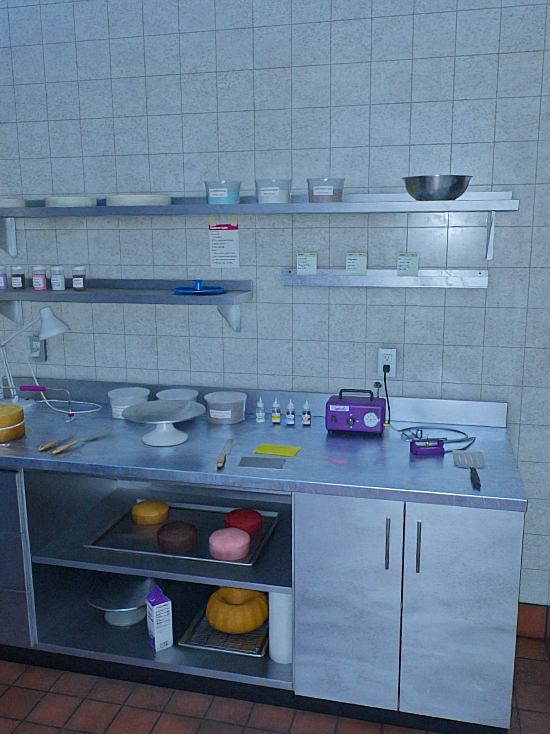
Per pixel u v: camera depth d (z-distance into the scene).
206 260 2.815
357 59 2.523
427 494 2.007
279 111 2.627
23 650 2.627
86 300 2.706
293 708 2.383
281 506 2.885
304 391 2.822
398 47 2.481
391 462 2.253
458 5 2.407
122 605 2.567
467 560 2.042
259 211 2.418
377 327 2.697
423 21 2.444
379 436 2.529
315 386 2.806
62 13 2.761
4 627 2.524
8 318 3.014
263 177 2.692
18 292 2.775
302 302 2.751
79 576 2.807
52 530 2.595
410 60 2.479
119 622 2.628
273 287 2.768
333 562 2.150
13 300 2.787
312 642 2.223
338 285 2.680
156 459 2.300
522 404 2.619
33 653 2.618
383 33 2.484
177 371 2.944
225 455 2.302
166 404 2.572
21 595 2.476
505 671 2.081
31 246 2.998
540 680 2.523
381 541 2.097
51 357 3.082
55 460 2.300
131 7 2.688
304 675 2.254
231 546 2.404
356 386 2.764
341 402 2.540
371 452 2.354
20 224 2.990
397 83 2.505
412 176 2.314
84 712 2.375
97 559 2.436
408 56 2.478
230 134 2.690
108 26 2.725
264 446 2.420
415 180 2.317
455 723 2.244
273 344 2.815
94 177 2.864
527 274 2.524
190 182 2.767
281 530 2.657
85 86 2.797
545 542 2.700
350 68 2.535
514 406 2.627
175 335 2.914
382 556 2.106
